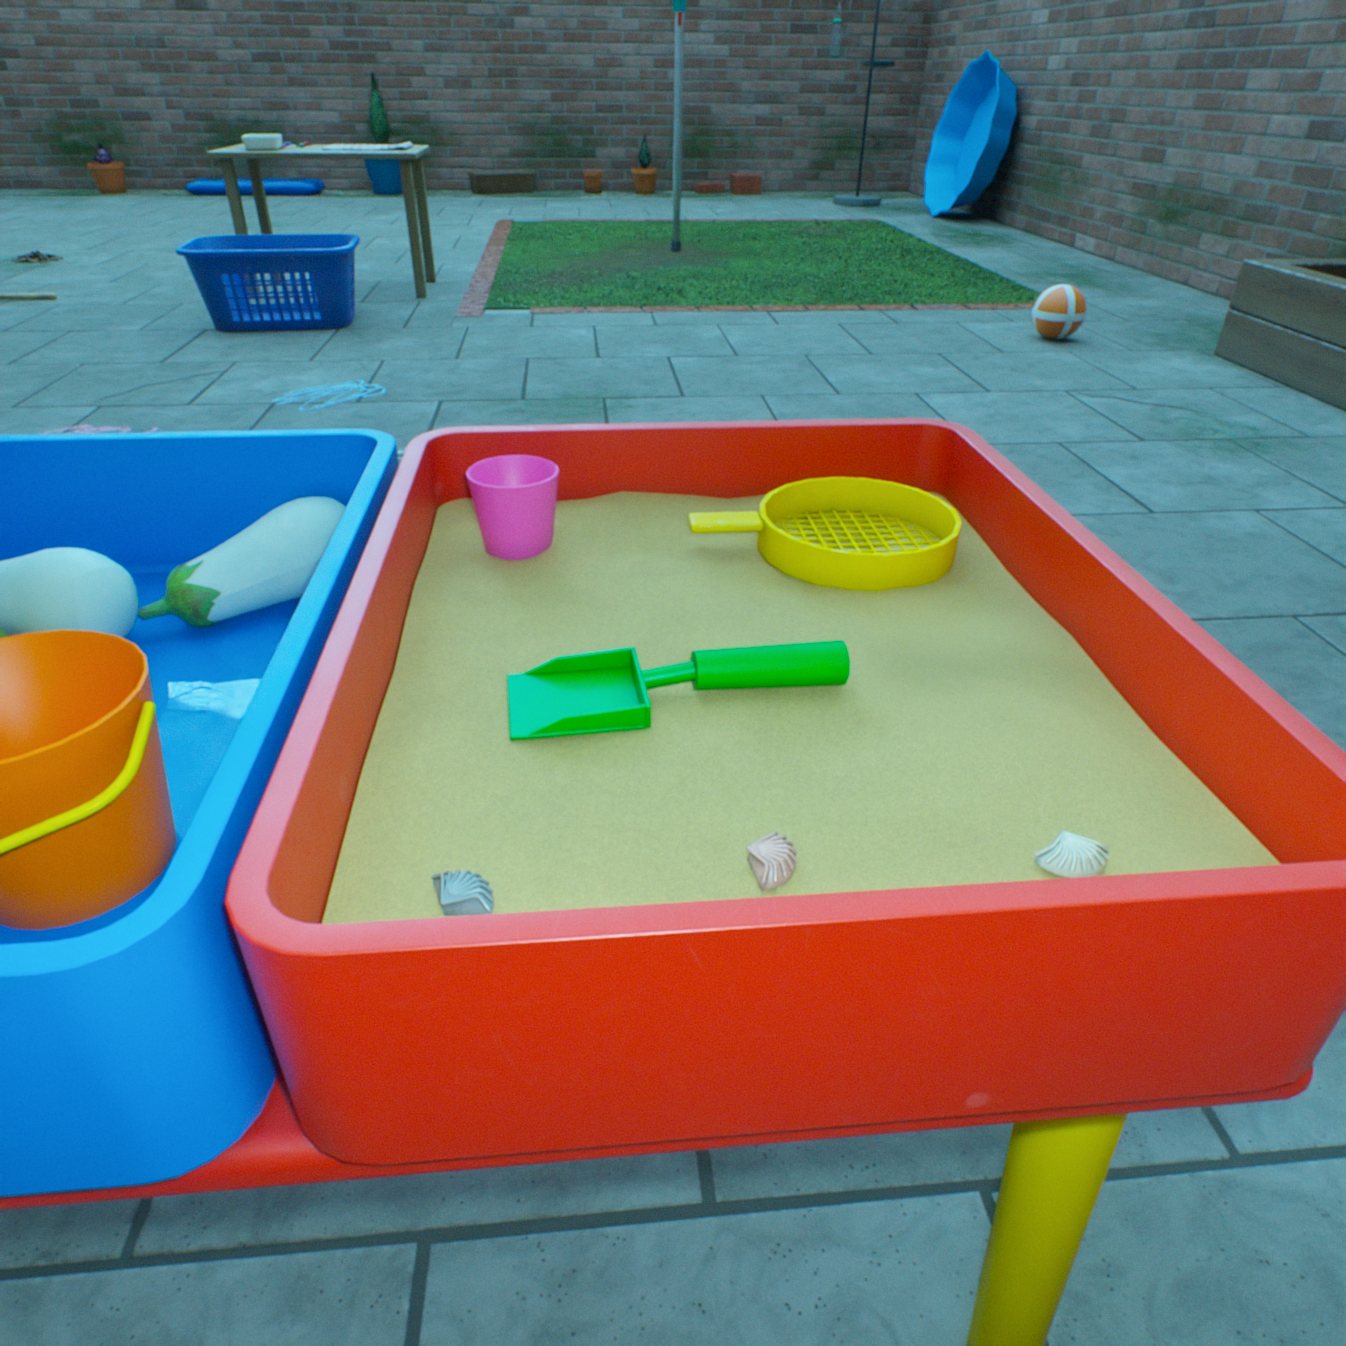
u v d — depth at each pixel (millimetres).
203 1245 738
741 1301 708
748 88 7192
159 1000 334
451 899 403
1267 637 1565
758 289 4074
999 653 596
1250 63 3808
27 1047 324
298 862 379
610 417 2536
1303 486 2158
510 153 7274
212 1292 709
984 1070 385
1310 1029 392
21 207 6172
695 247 5045
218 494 780
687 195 7249
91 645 503
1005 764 498
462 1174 788
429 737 511
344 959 316
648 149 7160
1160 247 4436
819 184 7596
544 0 6782
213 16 6649
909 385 2832
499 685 560
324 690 446
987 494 734
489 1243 741
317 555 732
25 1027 318
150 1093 348
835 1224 756
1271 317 2914
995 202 6121
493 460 715
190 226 5530
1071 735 526
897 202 7003
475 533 751
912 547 730
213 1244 738
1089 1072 393
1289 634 1574
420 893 419
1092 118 4962
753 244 5166
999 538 717
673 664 546
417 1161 384
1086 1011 370
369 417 2509
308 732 418
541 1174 789
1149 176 4497
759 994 346
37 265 4372
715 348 3187
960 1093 392
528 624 623
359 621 503
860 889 419
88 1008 319
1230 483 2169
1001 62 5963
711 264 4602
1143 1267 732
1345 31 3340
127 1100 346
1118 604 561
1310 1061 413
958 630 625
